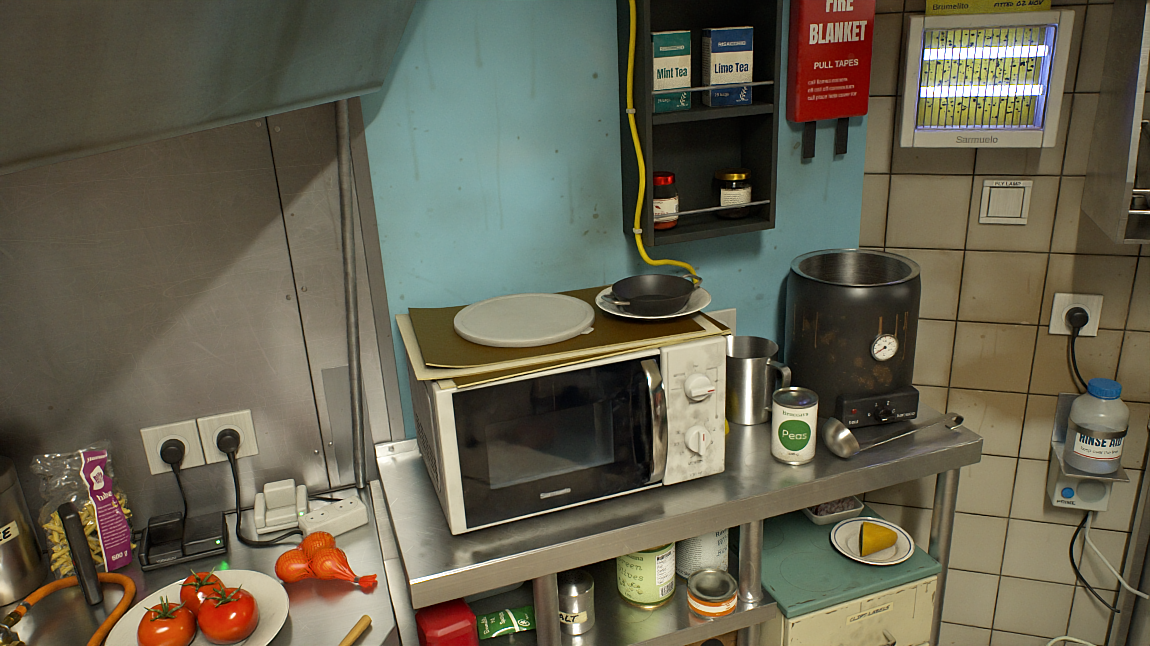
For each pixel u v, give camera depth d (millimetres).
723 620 1426
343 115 1320
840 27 1535
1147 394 1687
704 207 1598
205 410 1419
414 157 1399
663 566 1434
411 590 1205
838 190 1695
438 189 1429
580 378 1255
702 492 1374
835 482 1410
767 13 1431
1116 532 1803
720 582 1453
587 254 1558
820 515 1705
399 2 1178
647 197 1435
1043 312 1692
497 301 1466
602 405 1584
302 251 1388
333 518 1391
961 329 1751
